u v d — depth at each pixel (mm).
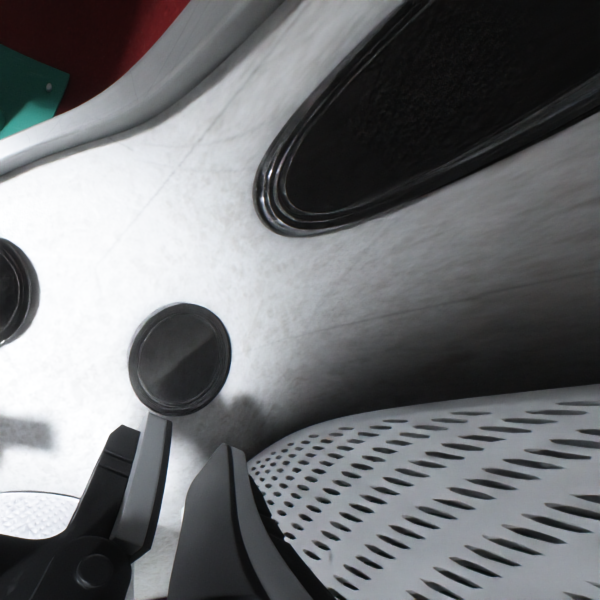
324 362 89
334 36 65
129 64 544
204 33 59
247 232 80
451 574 57
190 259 93
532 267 74
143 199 89
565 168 68
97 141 84
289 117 68
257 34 66
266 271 83
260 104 68
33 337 124
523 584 55
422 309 79
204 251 90
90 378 124
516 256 73
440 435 69
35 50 577
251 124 70
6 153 84
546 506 59
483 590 55
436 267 75
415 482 64
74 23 547
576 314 77
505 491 61
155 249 96
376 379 88
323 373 90
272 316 88
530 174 69
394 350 84
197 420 117
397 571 58
